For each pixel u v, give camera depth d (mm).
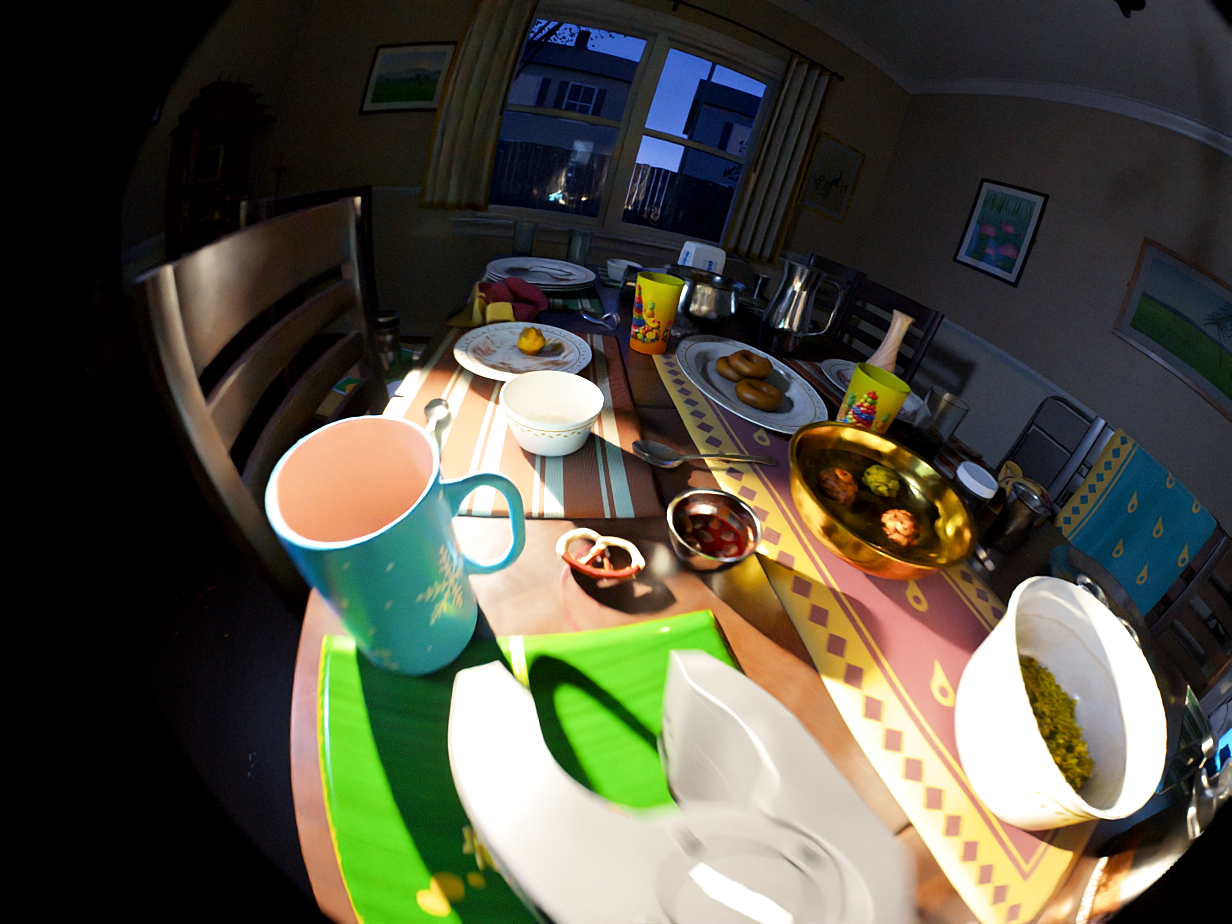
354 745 81
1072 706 177
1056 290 1450
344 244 332
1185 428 815
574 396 397
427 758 102
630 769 143
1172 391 885
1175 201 695
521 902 51
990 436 1847
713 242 2412
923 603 306
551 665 184
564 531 280
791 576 305
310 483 121
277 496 89
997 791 112
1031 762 101
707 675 108
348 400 399
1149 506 400
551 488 312
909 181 2290
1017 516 382
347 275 366
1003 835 95
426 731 114
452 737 53
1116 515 462
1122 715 124
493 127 1363
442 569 143
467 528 246
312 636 115
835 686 219
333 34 557
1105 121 909
